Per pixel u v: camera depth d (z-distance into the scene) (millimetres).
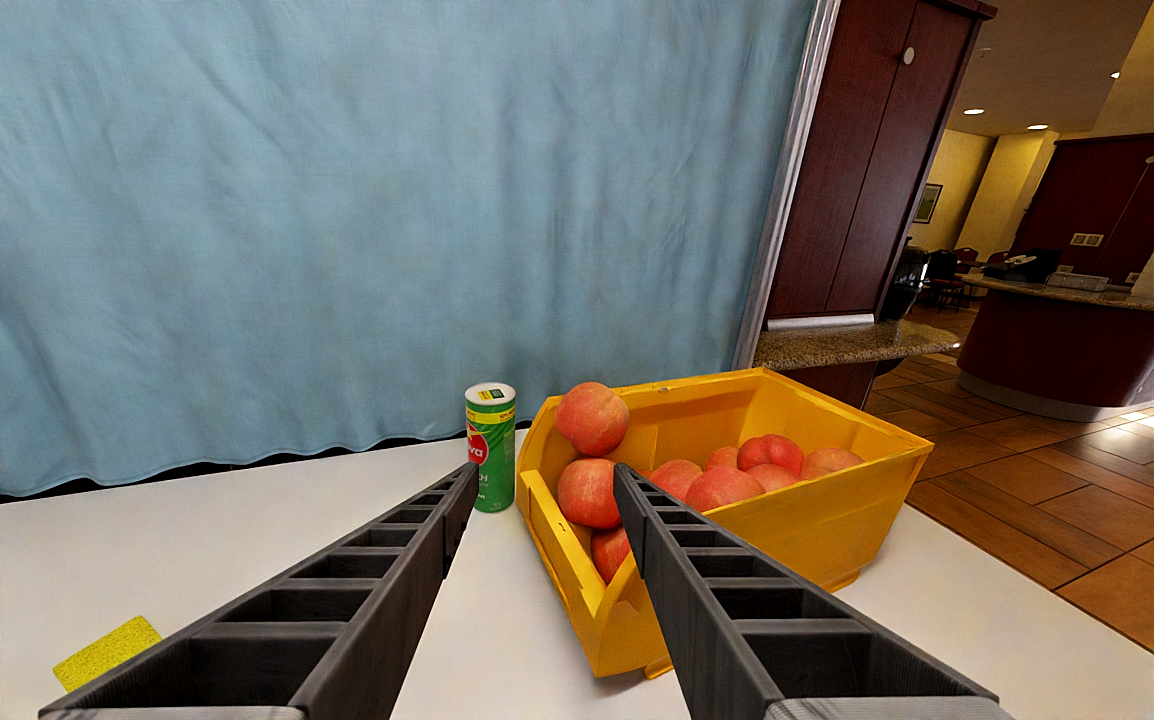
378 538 104
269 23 484
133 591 443
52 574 456
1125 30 3199
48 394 551
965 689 56
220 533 523
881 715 52
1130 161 2840
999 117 5896
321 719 54
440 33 548
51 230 483
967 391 3374
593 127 658
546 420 491
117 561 476
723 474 394
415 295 648
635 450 577
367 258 622
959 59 1264
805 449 552
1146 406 3210
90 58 446
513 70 592
